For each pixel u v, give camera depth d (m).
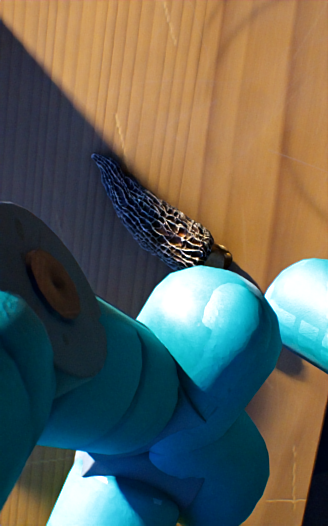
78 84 0.179
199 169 0.188
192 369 0.079
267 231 0.194
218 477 0.089
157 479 0.087
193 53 0.180
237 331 0.078
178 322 0.080
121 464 0.085
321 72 0.184
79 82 0.179
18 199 0.186
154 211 0.175
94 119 0.182
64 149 0.183
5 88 0.178
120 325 0.067
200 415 0.082
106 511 0.083
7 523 0.211
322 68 0.184
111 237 0.191
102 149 0.184
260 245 0.195
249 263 0.196
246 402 0.086
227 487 0.091
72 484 0.088
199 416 0.081
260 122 0.186
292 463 0.214
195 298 0.081
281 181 0.191
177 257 0.178
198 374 0.079
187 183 0.189
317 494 1.137
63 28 0.175
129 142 0.184
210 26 0.178
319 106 0.186
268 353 0.082
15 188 0.185
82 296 0.060
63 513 0.086
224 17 0.178
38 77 0.178
